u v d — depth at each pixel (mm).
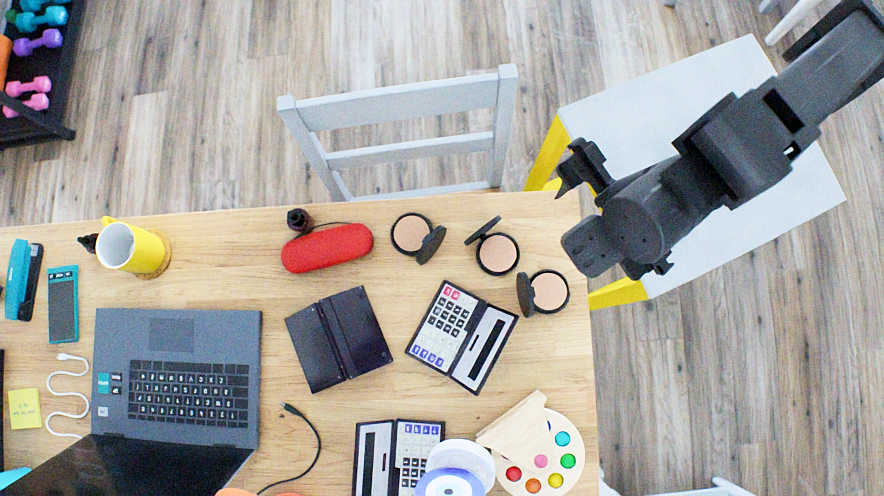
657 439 1423
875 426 1356
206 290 851
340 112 805
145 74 1795
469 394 786
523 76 1665
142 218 886
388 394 796
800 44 447
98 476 661
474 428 776
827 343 1422
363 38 1740
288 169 1672
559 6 1704
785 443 1381
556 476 713
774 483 1362
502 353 793
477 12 1723
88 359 847
